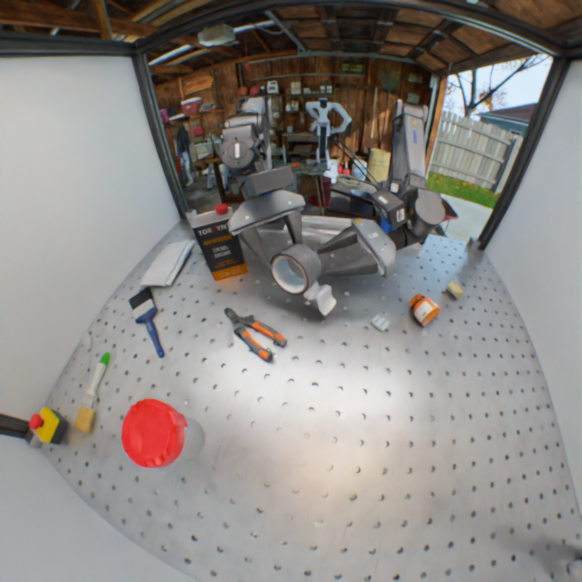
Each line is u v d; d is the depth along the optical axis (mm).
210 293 554
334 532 192
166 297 550
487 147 3215
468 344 405
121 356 416
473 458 234
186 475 255
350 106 2873
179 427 228
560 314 280
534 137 291
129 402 339
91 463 227
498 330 417
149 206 673
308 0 225
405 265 604
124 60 311
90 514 146
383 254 335
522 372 323
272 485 255
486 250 642
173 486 237
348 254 645
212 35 1089
